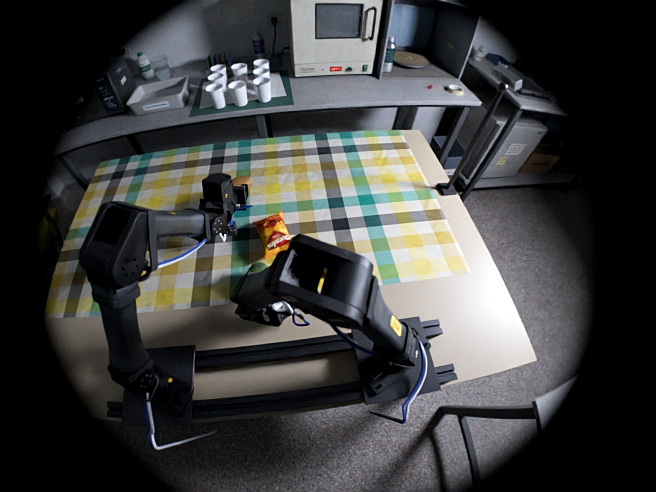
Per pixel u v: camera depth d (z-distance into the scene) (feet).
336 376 2.030
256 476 3.587
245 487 3.487
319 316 1.056
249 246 2.666
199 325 2.229
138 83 4.302
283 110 3.673
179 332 2.190
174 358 1.933
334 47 3.732
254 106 3.644
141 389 1.475
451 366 1.943
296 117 6.431
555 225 6.292
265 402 1.828
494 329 2.222
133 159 3.432
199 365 1.931
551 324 4.865
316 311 1.007
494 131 5.166
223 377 2.008
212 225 1.888
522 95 4.157
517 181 6.486
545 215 6.469
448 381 2.000
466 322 2.262
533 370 4.393
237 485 3.497
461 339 2.181
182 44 4.282
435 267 2.557
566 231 6.194
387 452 3.794
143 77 4.331
